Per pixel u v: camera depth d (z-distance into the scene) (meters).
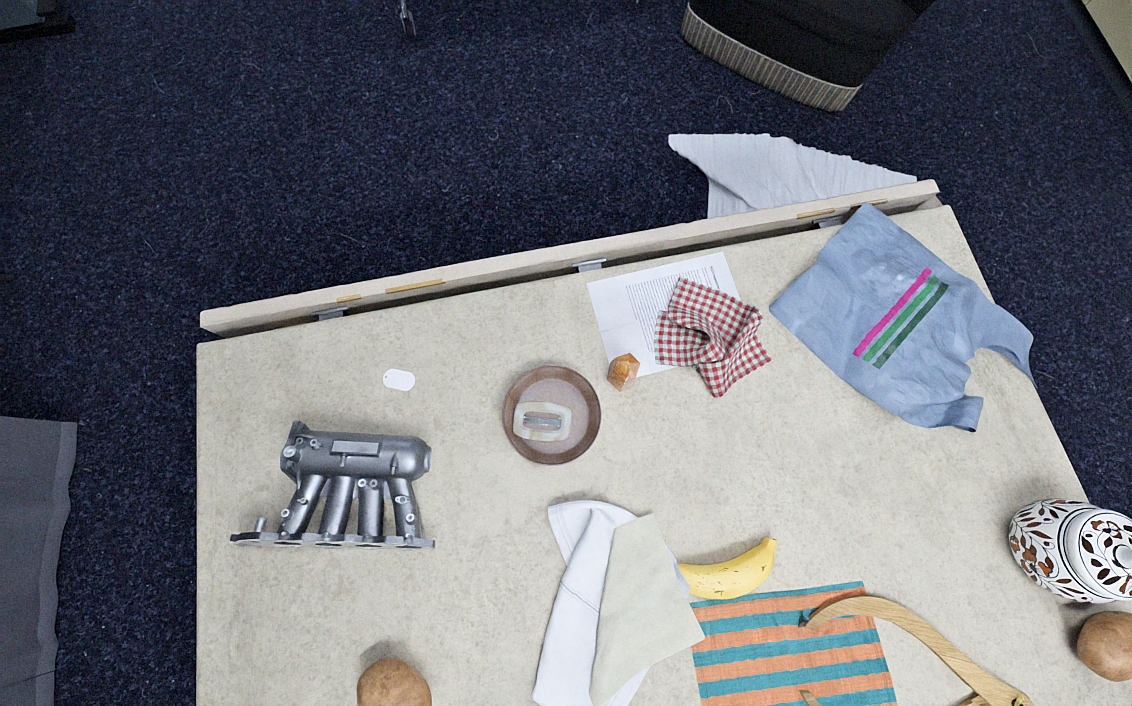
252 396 0.754
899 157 1.870
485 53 1.961
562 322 0.796
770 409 0.766
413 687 0.614
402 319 0.792
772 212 0.871
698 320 0.771
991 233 1.791
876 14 1.542
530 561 0.701
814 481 0.739
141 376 1.591
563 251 0.843
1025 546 0.679
